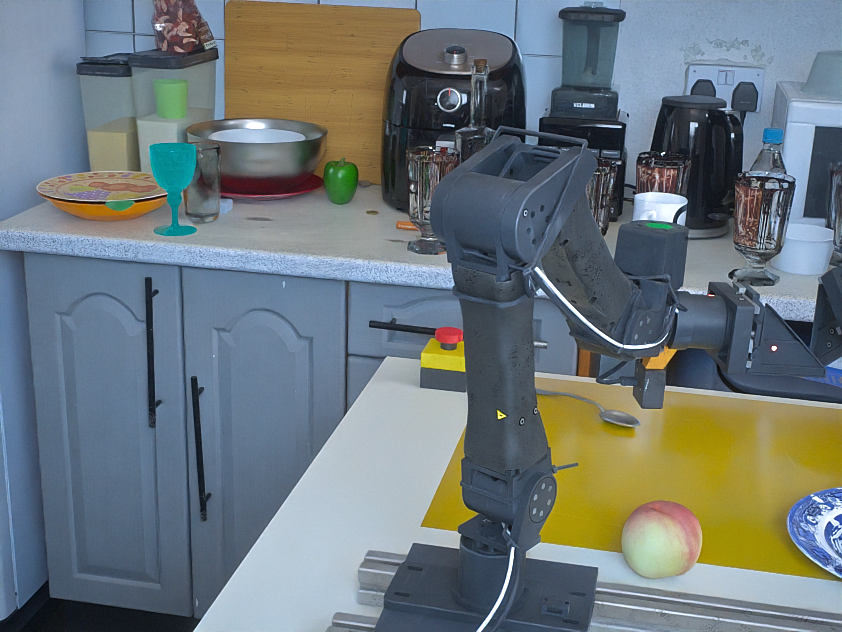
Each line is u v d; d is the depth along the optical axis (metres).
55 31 2.438
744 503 1.434
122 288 2.148
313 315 2.092
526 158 1.042
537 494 1.070
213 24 2.558
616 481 1.479
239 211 2.296
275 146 2.302
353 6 2.472
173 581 2.320
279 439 2.181
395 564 1.205
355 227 2.210
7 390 2.382
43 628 2.559
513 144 1.041
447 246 0.990
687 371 2.038
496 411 1.036
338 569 1.263
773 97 2.389
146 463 2.254
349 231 2.181
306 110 2.543
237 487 2.229
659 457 1.549
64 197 2.144
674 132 2.172
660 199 2.020
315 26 2.496
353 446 1.552
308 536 1.327
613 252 2.104
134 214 2.177
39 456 2.293
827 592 1.251
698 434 1.622
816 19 2.330
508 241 0.946
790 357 1.230
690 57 2.396
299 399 2.150
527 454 1.055
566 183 0.978
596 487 1.462
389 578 1.184
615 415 1.661
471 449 1.068
